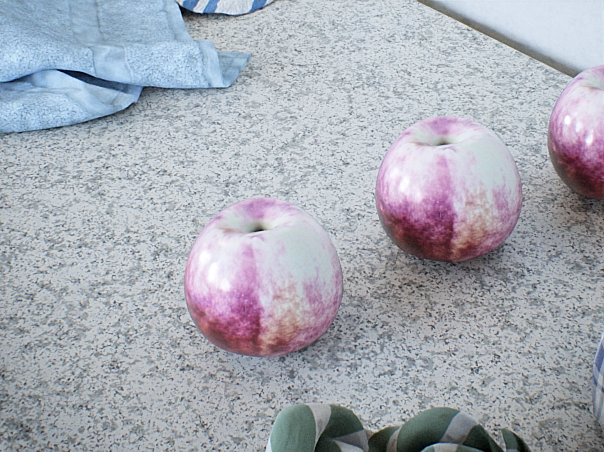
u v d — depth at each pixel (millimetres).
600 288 884
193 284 826
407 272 907
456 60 1128
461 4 1212
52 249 947
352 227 950
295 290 814
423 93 1088
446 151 882
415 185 881
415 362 836
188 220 966
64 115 1064
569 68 1134
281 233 820
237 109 1083
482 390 814
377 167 1008
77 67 1091
